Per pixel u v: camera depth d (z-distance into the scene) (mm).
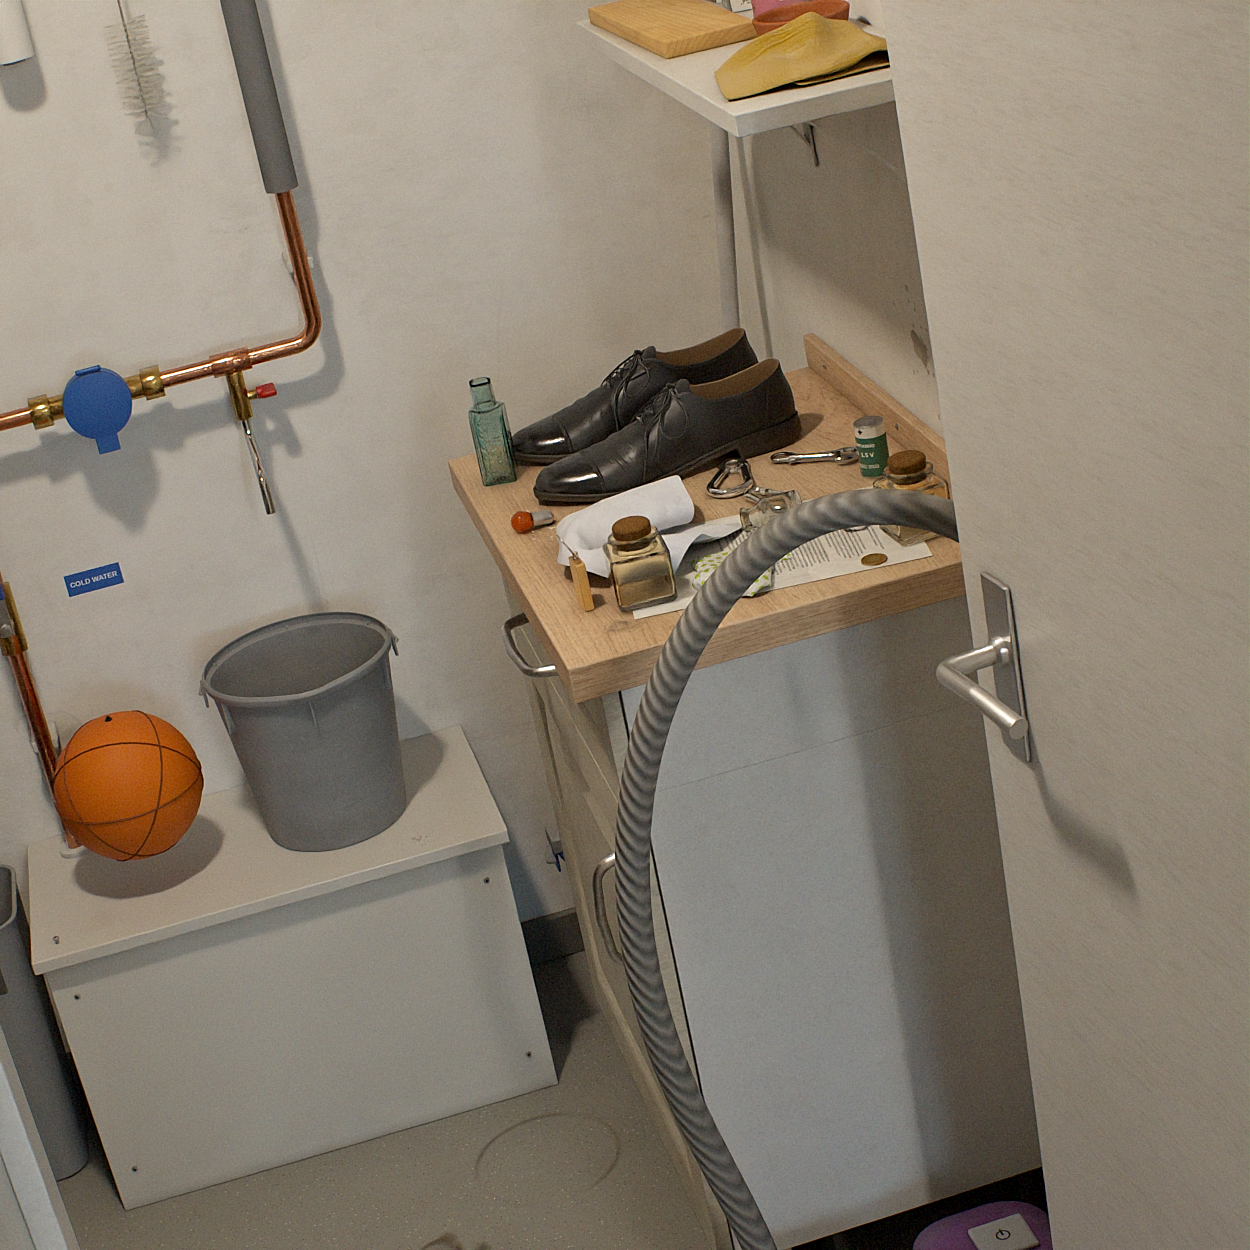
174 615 3229
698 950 2454
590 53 3092
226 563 3221
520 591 2486
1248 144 1322
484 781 3210
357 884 3055
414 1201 3070
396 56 3035
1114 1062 1905
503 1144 3147
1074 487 1667
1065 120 1516
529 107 3099
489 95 3081
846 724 2401
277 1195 3135
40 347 3059
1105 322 1549
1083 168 1513
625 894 2141
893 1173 2614
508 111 3094
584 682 2284
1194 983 1720
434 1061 3190
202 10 2958
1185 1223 1862
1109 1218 2015
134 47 2894
